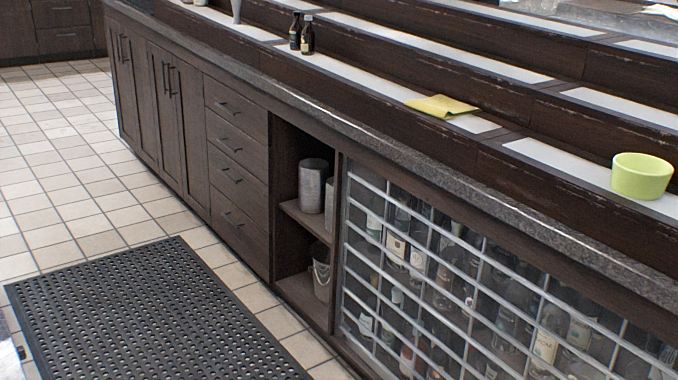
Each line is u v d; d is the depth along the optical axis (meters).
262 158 2.418
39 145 4.146
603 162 1.373
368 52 2.012
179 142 3.159
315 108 1.957
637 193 1.207
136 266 2.901
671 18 3.532
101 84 5.395
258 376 2.291
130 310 2.609
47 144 4.167
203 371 2.303
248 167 2.544
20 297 2.660
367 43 2.006
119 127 4.027
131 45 3.454
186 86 2.921
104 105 4.913
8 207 3.374
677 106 1.422
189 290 2.749
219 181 2.838
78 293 2.700
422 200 1.674
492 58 1.774
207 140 2.842
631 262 1.192
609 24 3.712
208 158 2.884
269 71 2.217
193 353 2.389
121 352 2.378
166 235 3.178
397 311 1.976
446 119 1.583
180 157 3.203
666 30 3.454
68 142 4.213
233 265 2.956
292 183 2.484
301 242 2.643
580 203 1.269
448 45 1.899
